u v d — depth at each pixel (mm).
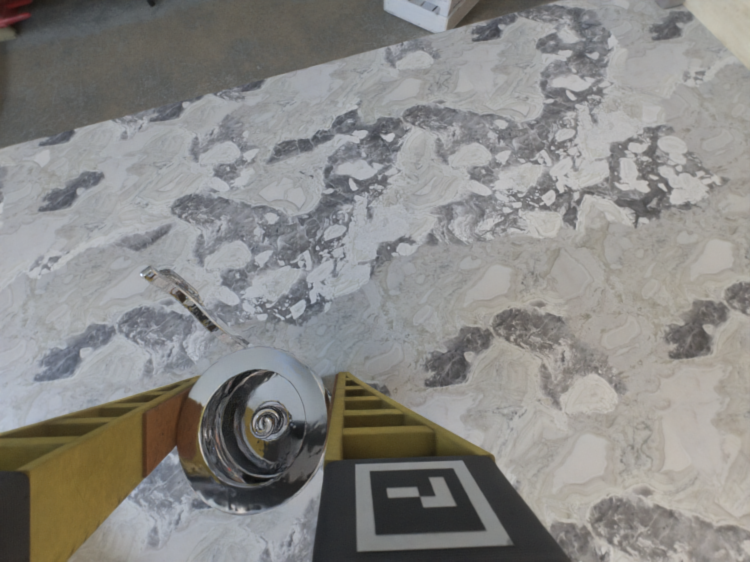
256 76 1423
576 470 249
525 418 263
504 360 278
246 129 376
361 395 104
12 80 1481
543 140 352
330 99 385
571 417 261
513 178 338
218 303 306
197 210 342
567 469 249
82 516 67
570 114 363
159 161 366
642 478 245
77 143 380
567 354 278
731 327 279
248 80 1417
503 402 267
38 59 1521
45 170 368
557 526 238
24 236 340
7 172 370
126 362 292
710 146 341
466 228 321
